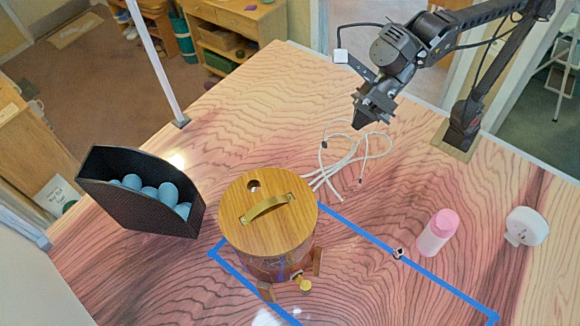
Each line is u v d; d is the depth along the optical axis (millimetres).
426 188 1058
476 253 919
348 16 3229
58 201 1981
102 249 1011
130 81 2891
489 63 1466
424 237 877
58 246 1024
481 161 1100
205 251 990
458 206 1012
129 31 3300
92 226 1061
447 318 825
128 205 879
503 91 1496
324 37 2102
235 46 2461
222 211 678
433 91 2556
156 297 915
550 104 2405
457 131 1077
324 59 1466
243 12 1931
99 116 2665
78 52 3268
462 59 1535
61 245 1025
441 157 1123
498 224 963
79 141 2520
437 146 1135
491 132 1831
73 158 2060
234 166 1163
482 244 932
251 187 739
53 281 861
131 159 898
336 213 1033
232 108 1325
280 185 704
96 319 883
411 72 604
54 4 3483
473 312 825
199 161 1186
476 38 1415
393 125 1219
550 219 953
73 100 2819
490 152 1119
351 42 2975
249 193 698
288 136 1223
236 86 1398
